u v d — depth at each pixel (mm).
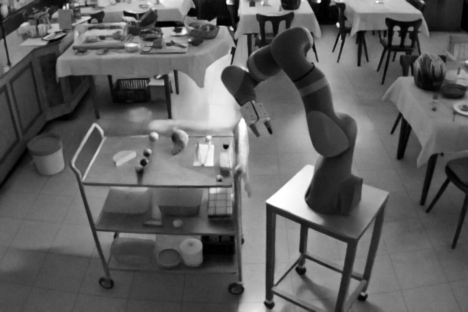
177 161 2274
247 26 5399
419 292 2274
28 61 3875
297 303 2091
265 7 5637
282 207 1935
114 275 2510
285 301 2323
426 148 2721
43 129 4259
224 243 2403
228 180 2113
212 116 4532
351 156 1873
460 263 2440
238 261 2273
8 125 3440
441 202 3057
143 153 2295
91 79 4326
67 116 4459
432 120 2778
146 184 2068
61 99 4323
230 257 2422
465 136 2734
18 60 3641
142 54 4121
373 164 3618
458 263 2444
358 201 1919
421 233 2768
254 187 3404
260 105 2094
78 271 2516
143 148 2395
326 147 1744
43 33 4299
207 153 2310
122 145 2423
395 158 3678
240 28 5392
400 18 5367
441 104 2985
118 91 4944
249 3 5654
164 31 4785
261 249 2754
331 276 2489
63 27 4489
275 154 3841
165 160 2283
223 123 4390
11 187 3322
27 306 2176
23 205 3113
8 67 3485
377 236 2061
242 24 5389
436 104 2977
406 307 2180
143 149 2385
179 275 2536
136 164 2246
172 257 2384
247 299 2350
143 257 2412
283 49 1773
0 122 3305
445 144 2750
